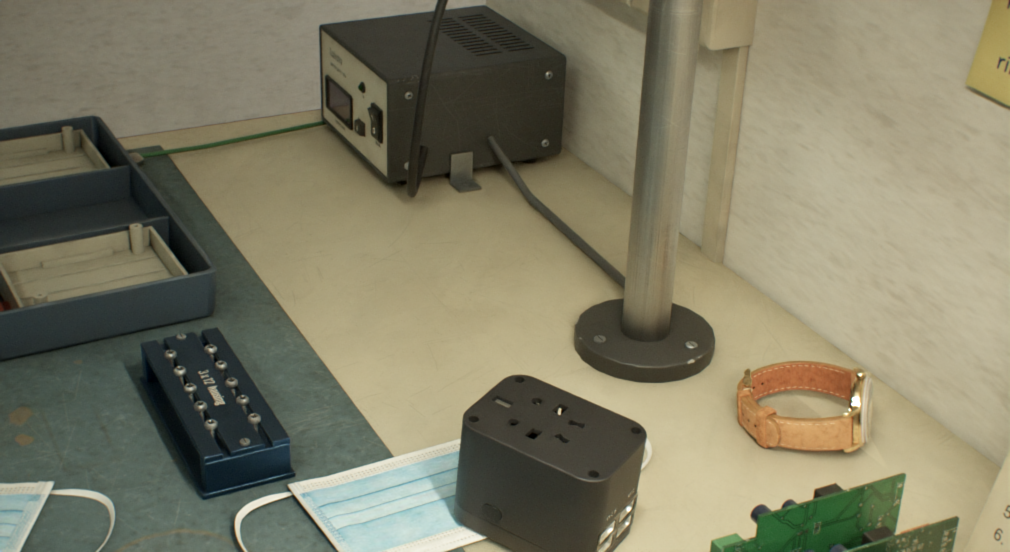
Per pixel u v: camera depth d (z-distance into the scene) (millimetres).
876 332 757
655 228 732
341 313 801
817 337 794
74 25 1999
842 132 752
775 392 742
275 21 2131
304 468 667
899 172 718
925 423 721
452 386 738
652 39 691
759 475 677
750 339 790
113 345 759
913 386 739
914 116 701
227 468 641
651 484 667
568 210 931
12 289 761
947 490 671
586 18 968
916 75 694
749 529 640
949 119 680
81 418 698
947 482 676
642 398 733
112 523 623
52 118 2043
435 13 845
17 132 944
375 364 754
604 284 842
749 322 807
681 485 668
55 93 2029
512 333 788
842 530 557
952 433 713
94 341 762
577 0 974
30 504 633
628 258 752
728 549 532
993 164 660
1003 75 638
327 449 681
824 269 787
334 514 632
